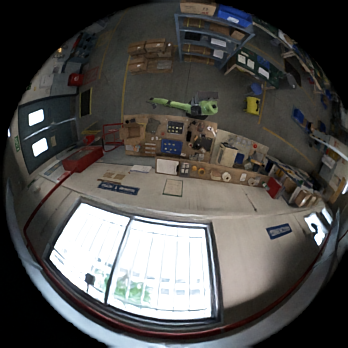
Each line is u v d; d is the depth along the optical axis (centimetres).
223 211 103.7
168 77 157.3
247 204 116.3
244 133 224.1
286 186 136.3
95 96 160.5
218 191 132.5
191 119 150.8
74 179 104.6
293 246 54.7
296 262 36.0
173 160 135.2
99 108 185.4
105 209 88.8
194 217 94.0
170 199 109.9
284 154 237.4
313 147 181.4
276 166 169.3
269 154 247.2
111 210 89.0
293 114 149.1
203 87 169.7
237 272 49.6
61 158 153.4
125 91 170.1
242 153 183.0
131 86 164.2
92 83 131.1
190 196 118.0
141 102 192.0
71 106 140.7
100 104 179.0
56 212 53.6
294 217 94.4
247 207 111.6
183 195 117.9
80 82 105.5
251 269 49.3
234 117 204.2
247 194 130.8
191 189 128.9
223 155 161.6
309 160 222.4
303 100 96.8
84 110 176.9
